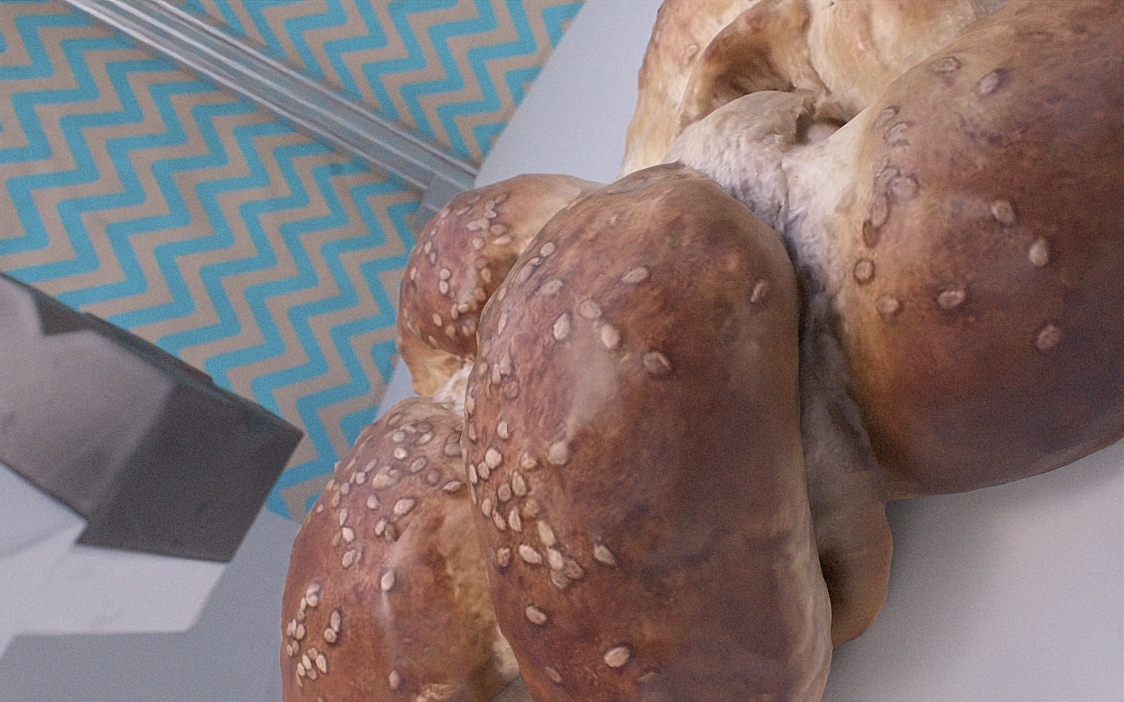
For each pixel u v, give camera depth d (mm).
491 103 840
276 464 59
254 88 839
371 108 865
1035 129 89
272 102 842
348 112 860
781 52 133
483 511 104
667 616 95
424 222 866
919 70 101
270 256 784
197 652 312
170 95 810
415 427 146
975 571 117
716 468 92
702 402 92
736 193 113
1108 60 89
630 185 114
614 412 93
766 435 94
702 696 98
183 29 801
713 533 94
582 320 96
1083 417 95
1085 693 96
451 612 132
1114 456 106
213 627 326
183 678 299
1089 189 87
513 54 794
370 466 144
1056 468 107
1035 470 104
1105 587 100
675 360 92
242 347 734
